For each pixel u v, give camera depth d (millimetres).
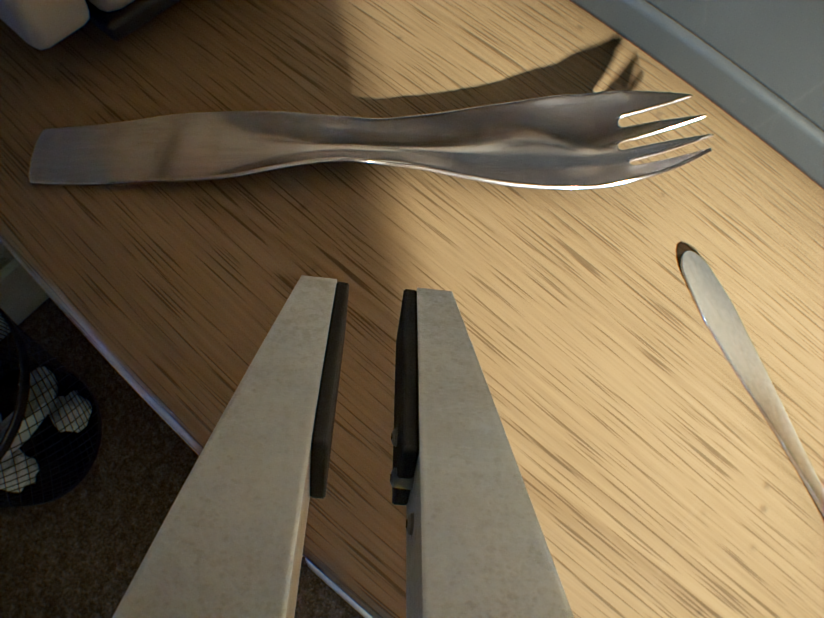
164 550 53
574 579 123
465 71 172
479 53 176
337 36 172
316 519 121
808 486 134
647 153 157
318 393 74
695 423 140
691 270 154
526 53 178
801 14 137
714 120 178
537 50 179
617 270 153
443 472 66
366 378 134
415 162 152
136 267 137
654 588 124
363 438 129
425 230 150
